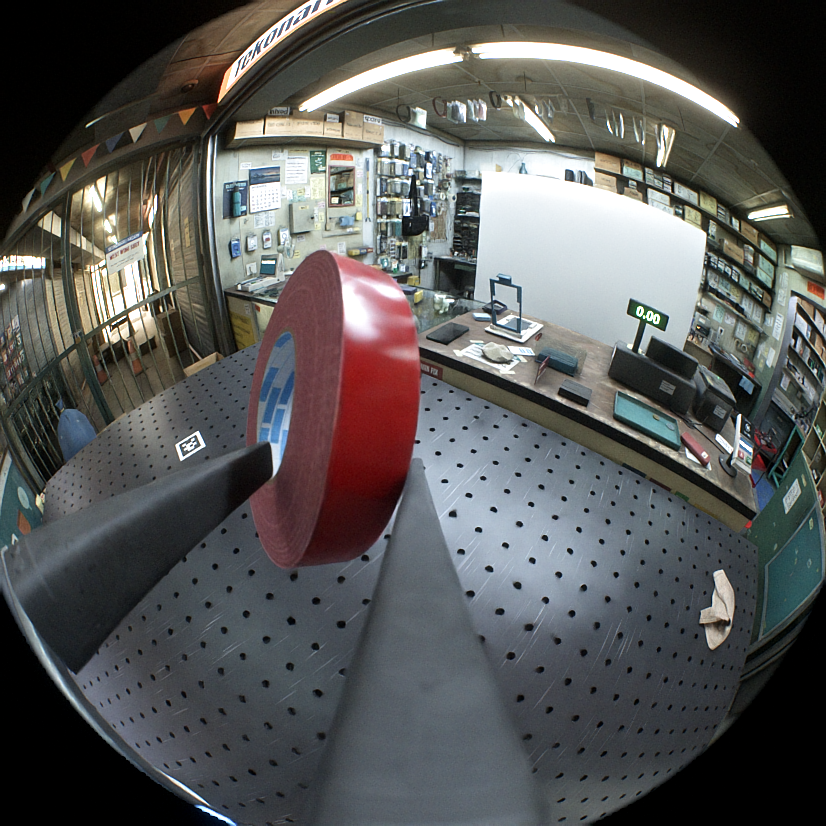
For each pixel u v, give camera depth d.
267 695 0.215
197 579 0.334
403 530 0.055
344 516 0.080
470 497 0.515
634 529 0.418
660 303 0.852
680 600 0.274
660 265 0.768
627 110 0.504
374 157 2.024
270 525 0.114
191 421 0.643
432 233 3.197
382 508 0.087
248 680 0.226
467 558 0.410
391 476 0.085
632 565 0.361
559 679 0.238
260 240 1.754
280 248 1.714
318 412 0.079
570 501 0.486
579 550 0.404
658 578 0.326
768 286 0.871
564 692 0.218
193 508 0.061
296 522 0.087
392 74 0.686
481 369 0.743
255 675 0.236
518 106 0.965
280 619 0.315
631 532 0.414
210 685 0.197
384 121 1.815
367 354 0.077
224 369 0.859
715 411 0.540
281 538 0.100
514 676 0.256
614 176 1.828
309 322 0.097
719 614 0.189
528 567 0.391
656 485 0.495
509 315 1.077
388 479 0.084
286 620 0.316
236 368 0.861
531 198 0.987
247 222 1.587
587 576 0.364
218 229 1.440
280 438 0.155
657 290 0.835
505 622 0.324
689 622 0.229
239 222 1.538
